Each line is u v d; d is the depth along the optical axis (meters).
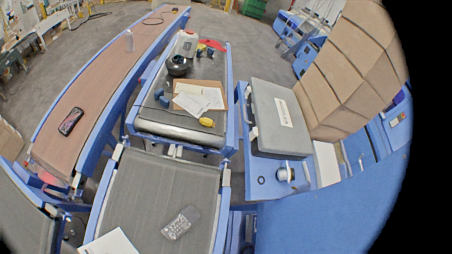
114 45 1.082
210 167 0.552
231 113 0.708
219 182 0.567
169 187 0.483
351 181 0.182
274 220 0.436
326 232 0.189
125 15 3.667
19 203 0.262
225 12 4.824
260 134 0.507
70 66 2.045
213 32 3.297
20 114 1.322
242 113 0.699
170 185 0.488
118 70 0.891
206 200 0.469
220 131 0.645
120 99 0.787
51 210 0.327
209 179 0.517
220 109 0.711
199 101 0.722
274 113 0.570
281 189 0.470
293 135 0.515
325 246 0.164
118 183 0.461
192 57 0.926
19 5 2.938
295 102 0.641
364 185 0.138
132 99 1.766
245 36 3.514
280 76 2.578
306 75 0.611
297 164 0.540
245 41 3.284
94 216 0.367
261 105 0.586
